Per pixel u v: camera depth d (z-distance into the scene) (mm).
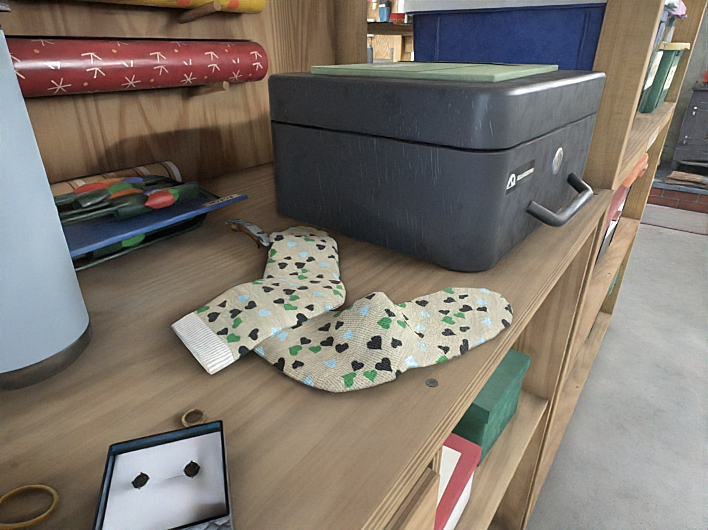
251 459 234
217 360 294
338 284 384
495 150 381
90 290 393
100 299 379
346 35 858
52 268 270
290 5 768
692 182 3216
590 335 1722
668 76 1269
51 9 502
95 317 354
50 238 267
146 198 444
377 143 432
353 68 475
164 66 562
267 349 305
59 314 278
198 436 226
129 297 383
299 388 282
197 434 226
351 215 485
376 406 269
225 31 682
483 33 783
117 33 562
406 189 429
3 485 220
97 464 231
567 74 525
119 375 293
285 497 215
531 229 501
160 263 442
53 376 292
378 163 439
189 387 283
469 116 367
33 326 265
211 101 693
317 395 277
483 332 325
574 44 707
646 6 584
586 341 1687
